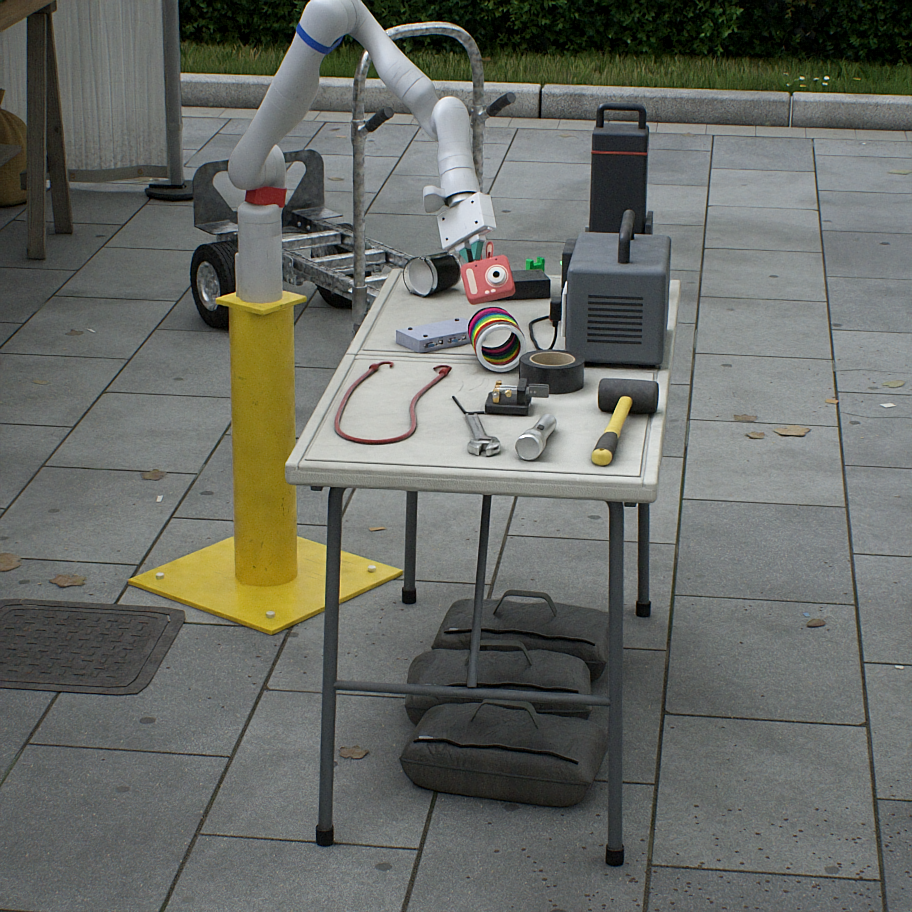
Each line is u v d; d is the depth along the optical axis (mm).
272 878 4094
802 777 4461
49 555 5453
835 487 5915
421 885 4077
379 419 4118
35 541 5533
